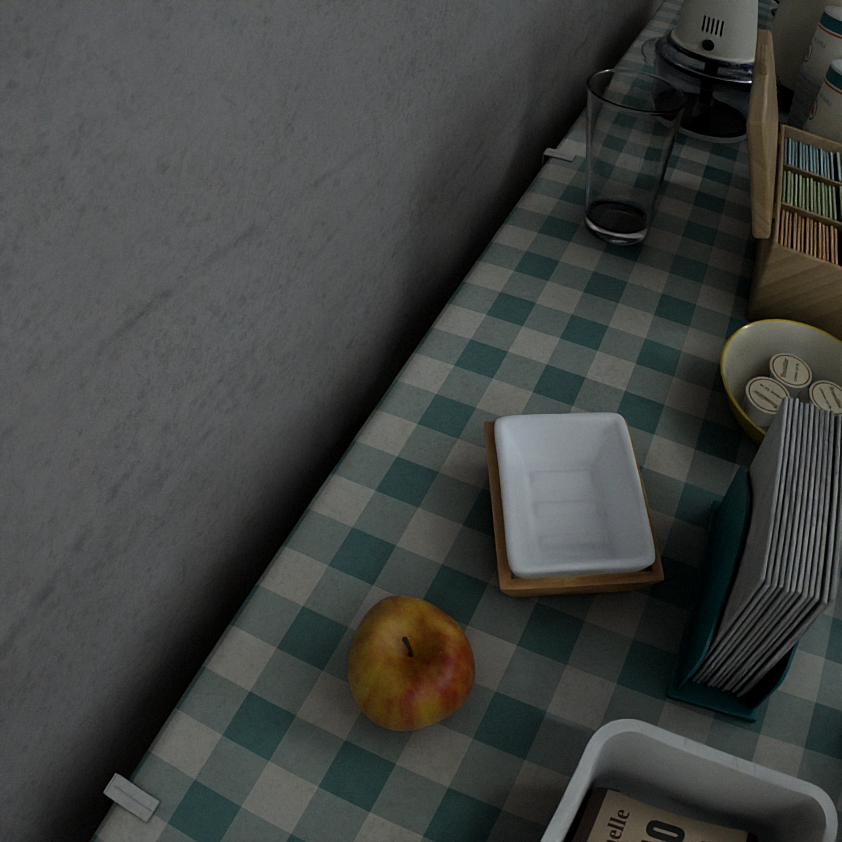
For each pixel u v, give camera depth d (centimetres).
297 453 60.9
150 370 39.8
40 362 31.7
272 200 45.0
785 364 54.7
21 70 24.3
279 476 59.2
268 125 41.6
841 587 45.3
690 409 55.5
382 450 53.4
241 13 35.0
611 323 61.5
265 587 46.7
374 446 53.7
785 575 32.3
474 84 68.1
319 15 41.4
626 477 46.0
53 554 36.5
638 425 54.6
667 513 49.7
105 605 42.3
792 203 61.2
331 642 44.3
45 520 35.2
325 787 38.5
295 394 57.1
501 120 78.8
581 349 59.6
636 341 60.1
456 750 39.9
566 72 96.5
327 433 65.1
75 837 44.8
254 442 53.6
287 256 49.1
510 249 67.8
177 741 40.0
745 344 55.7
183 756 39.4
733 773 33.0
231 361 47.3
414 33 53.3
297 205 47.9
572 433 49.0
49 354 32.1
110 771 47.5
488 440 49.2
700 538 48.3
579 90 106.5
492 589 46.4
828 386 53.2
